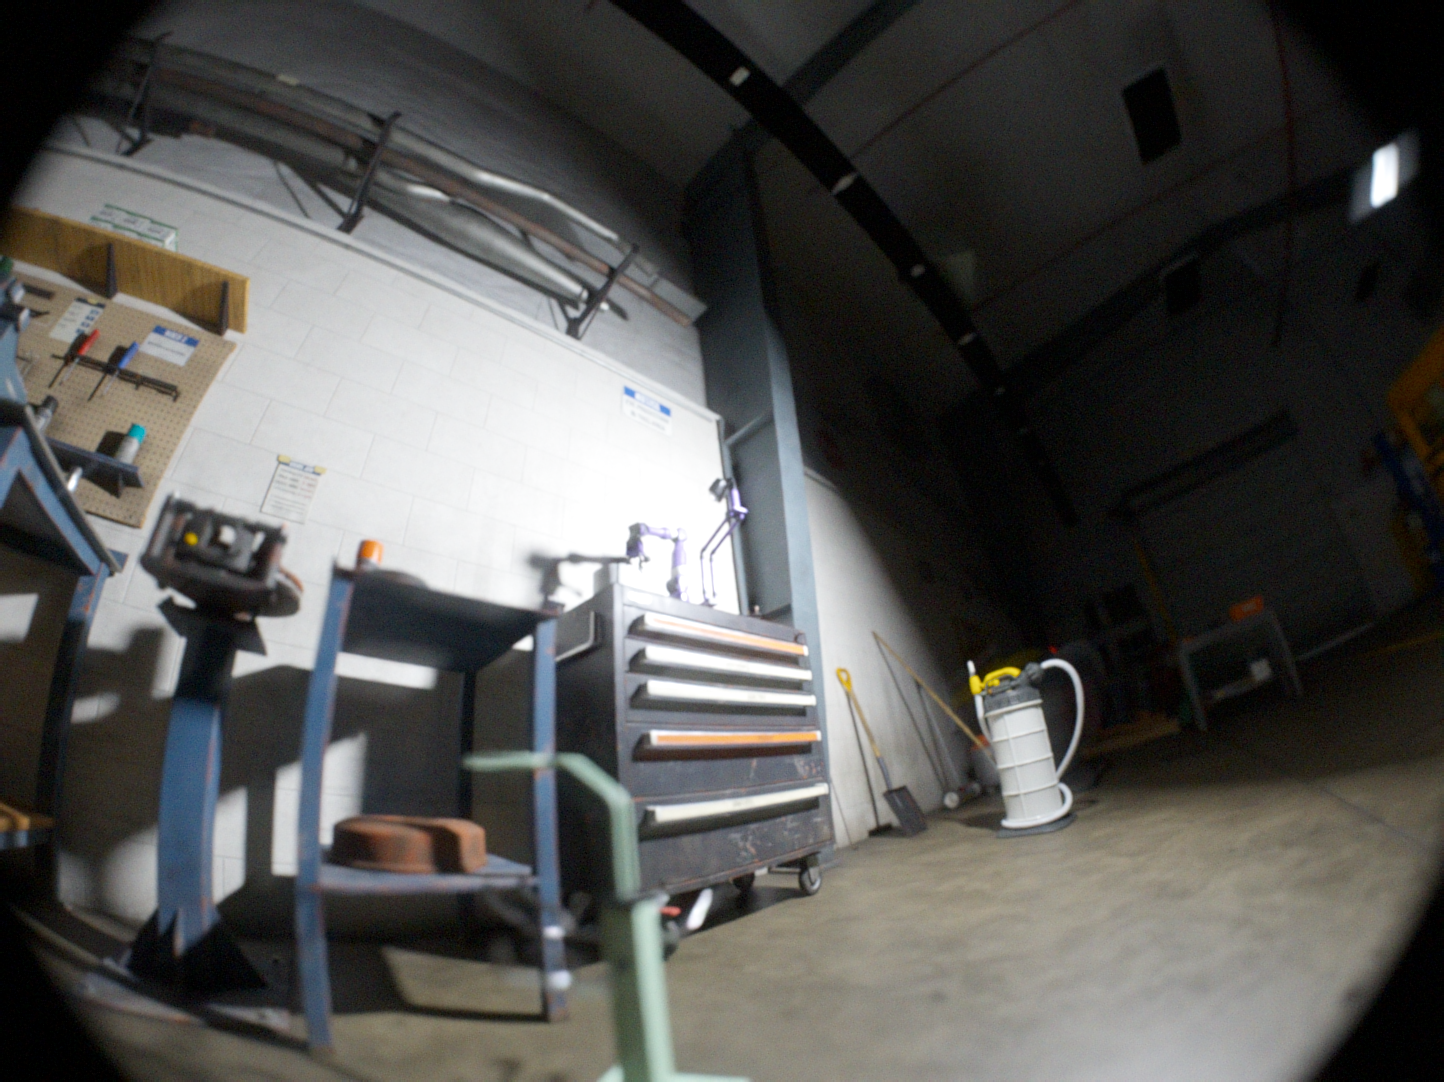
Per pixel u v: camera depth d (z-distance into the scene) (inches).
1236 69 103.85
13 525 17.94
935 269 167.54
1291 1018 6.28
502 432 75.21
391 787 45.09
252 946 25.12
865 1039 20.05
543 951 26.55
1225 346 302.69
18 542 18.78
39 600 21.40
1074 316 291.70
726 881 70.36
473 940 39.05
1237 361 293.43
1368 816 15.12
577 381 92.33
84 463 26.92
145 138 34.28
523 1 113.05
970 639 200.35
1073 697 206.54
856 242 237.36
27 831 11.15
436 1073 15.86
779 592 96.82
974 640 204.30
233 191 47.43
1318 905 11.66
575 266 117.44
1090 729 195.72
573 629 55.75
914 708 138.19
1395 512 162.85
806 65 150.55
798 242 235.69
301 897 18.37
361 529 53.60
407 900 40.54
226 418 43.45
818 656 89.40
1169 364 339.36
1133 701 324.46
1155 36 111.79
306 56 68.39
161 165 39.74
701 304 136.43
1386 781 16.88
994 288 269.29
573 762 23.86
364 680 47.70
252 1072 9.90
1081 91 152.17
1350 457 206.14
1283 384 258.00
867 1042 19.67
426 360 68.99
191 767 21.35
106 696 25.50
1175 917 20.97
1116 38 120.51
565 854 46.08
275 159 59.80
